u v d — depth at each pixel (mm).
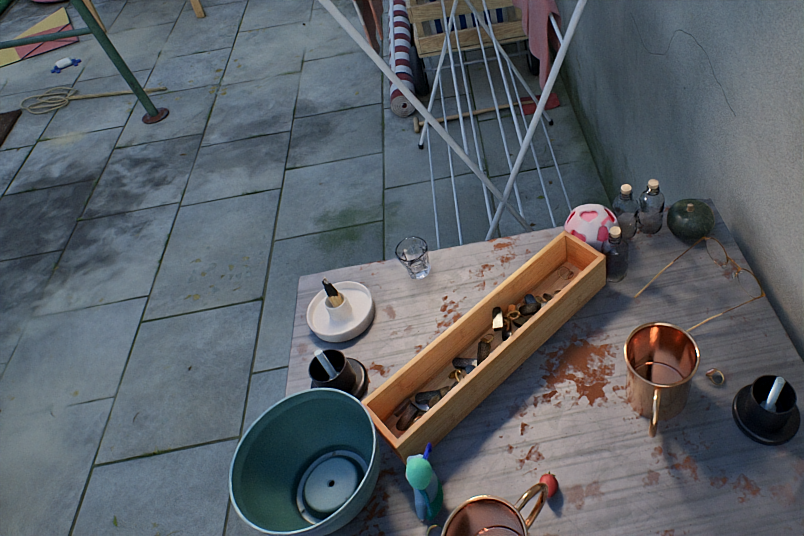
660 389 678
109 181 2480
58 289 2086
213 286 2021
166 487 1558
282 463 725
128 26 3476
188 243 2177
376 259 2028
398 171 2332
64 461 1637
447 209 2158
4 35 3568
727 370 786
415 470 623
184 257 2130
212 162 2496
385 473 740
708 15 968
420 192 2235
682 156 1230
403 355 854
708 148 1079
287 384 841
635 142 1586
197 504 1519
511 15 2513
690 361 731
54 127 2810
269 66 2991
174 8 3580
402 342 869
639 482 701
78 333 1942
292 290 1972
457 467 736
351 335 875
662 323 730
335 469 733
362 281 956
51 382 1821
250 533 1456
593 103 2046
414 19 2258
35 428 1718
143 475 1587
